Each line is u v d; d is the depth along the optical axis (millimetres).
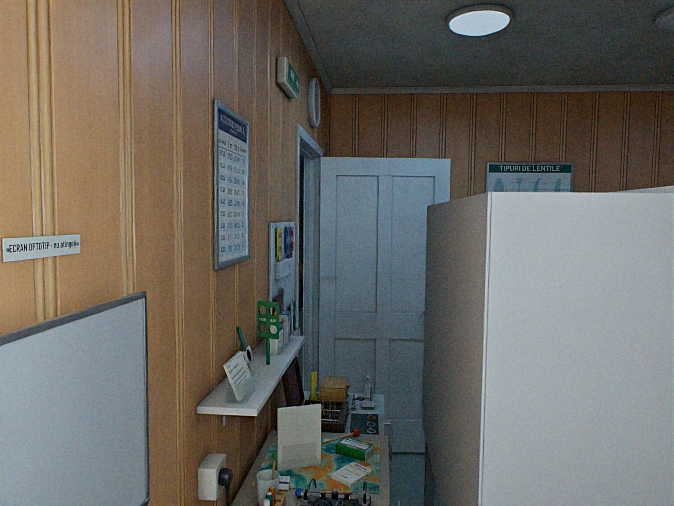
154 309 991
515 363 999
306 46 2754
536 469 1010
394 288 3481
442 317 1665
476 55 2981
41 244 658
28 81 637
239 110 1539
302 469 1678
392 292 3483
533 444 1007
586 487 1005
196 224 1204
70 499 656
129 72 880
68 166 715
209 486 1242
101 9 790
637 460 993
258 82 1761
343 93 3787
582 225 971
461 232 1304
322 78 3432
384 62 3137
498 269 990
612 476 999
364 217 3444
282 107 2173
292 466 1677
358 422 2111
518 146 3704
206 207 1270
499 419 1009
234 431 1546
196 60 1186
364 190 3432
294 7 2297
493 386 1006
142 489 854
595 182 3674
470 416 1134
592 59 3031
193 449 1210
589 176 3677
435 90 3722
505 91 3682
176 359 1103
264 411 1937
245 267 1636
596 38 2677
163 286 1030
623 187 3659
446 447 1517
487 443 1015
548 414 1001
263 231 1871
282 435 1659
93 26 770
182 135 1113
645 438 989
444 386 1586
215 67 1318
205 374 1283
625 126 3632
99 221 795
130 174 888
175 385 1105
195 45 1179
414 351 3514
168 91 1037
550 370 995
